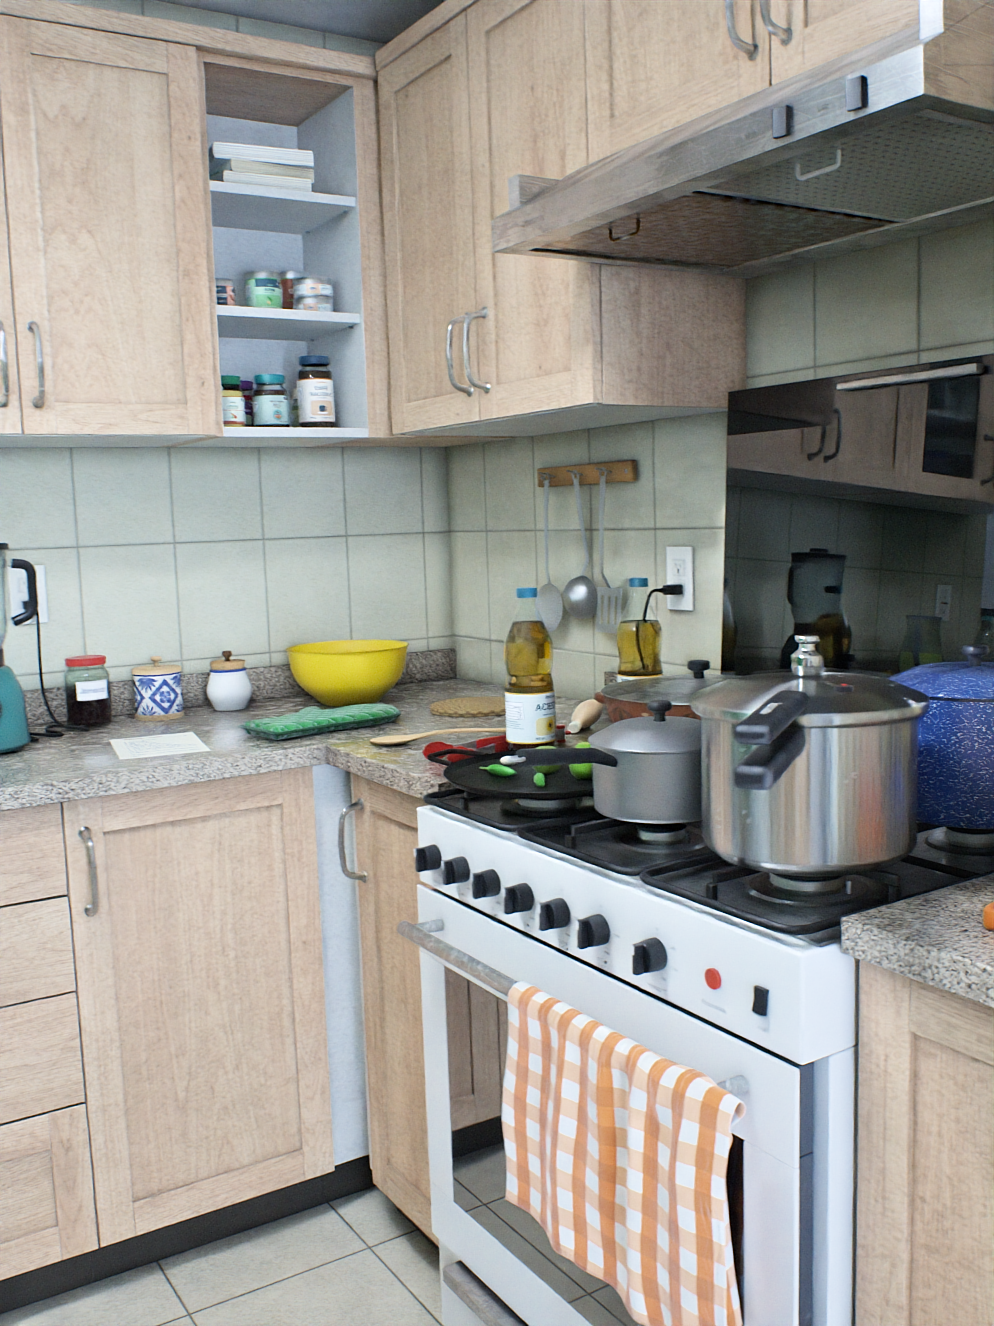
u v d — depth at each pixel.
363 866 2.099
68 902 1.940
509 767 1.780
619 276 1.889
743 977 1.207
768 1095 1.183
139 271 2.189
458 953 1.575
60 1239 1.978
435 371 2.297
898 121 1.216
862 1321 1.202
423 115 2.247
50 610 2.460
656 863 1.431
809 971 1.143
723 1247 1.164
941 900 1.184
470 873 1.651
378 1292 2.039
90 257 2.142
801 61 1.470
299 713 2.305
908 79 1.134
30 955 1.915
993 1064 1.044
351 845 2.223
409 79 2.263
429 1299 2.016
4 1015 1.901
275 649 2.726
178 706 2.475
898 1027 1.130
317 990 2.189
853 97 1.183
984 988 1.015
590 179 1.552
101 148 2.135
